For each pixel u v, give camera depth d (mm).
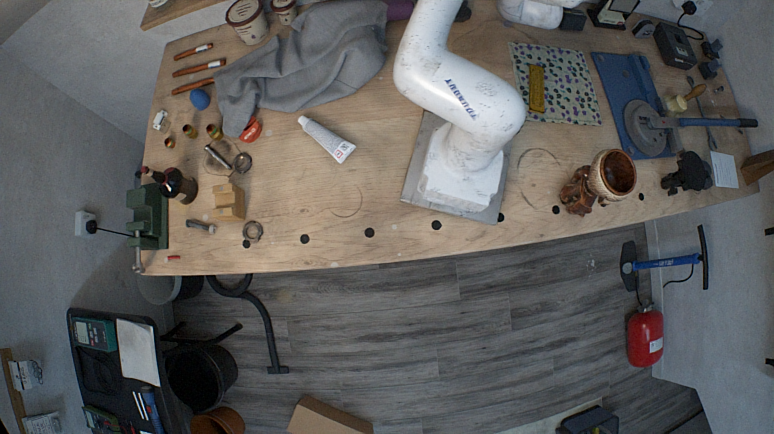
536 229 657
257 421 1292
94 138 935
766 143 671
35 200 605
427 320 1420
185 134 685
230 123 656
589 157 691
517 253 1483
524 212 663
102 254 948
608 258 1482
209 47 724
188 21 698
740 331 782
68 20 476
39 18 402
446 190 577
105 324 638
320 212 656
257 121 669
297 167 673
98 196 959
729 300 877
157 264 624
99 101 872
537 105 696
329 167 674
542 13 517
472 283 1455
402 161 679
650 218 666
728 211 910
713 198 681
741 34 666
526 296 1445
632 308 1430
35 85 570
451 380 1366
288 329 1397
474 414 1330
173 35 727
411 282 1452
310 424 1180
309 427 1176
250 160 671
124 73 794
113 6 525
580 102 716
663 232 1366
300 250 641
